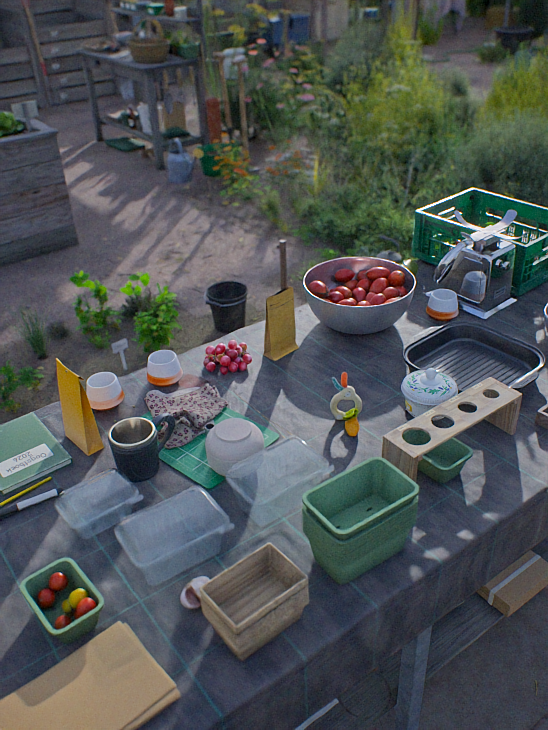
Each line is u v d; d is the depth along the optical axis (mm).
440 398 1467
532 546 1452
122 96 8123
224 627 1046
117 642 1095
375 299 1835
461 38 10583
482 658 1921
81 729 980
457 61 9072
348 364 1763
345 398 1539
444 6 10321
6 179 4030
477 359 1748
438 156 5205
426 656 1449
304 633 1114
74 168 5847
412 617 1245
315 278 1977
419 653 1420
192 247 4361
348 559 1131
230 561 1244
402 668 1483
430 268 2205
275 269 4045
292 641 1103
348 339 1865
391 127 5211
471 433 1516
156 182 5451
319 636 1106
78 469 1469
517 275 1981
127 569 1239
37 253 4332
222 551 1265
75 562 1257
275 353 1796
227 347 1856
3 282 4052
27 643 1119
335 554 1128
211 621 1085
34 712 1003
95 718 992
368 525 1134
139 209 4966
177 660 1083
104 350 3334
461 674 1884
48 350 3352
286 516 1331
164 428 1512
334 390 1670
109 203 5095
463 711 1797
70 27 7588
